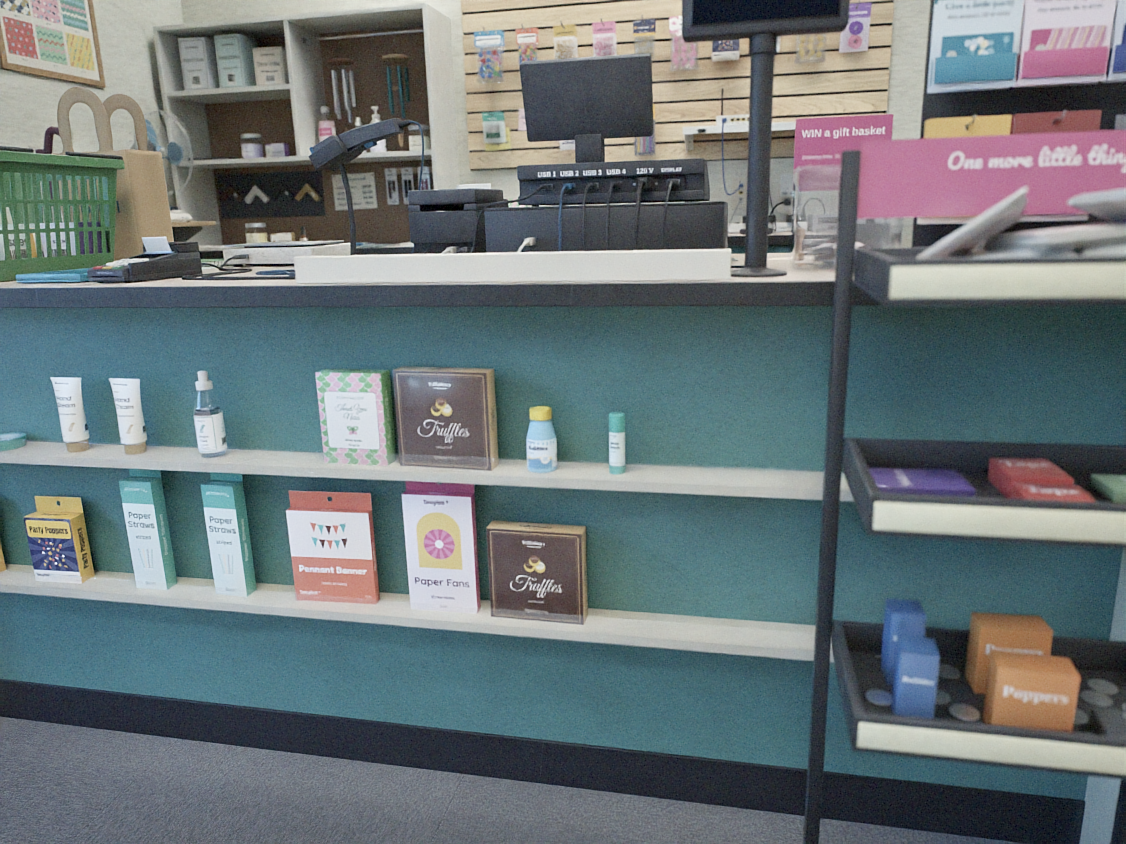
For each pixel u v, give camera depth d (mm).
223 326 1403
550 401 1312
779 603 1315
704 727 1399
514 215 1403
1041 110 1098
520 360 1306
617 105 1422
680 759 1419
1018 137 933
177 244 1474
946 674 1045
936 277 774
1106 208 828
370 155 3270
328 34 3444
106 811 1453
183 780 1528
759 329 1215
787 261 1471
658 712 1411
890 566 1262
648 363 1263
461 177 3485
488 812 1425
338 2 3412
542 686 1447
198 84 3400
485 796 1464
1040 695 894
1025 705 901
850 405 1215
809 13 1076
